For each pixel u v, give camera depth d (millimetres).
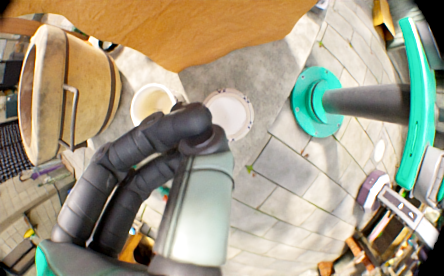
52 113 108
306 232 1123
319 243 1156
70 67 121
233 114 201
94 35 66
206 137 54
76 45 128
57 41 82
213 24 138
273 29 176
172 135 60
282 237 1162
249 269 1367
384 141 773
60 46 90
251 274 1406
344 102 503
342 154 899
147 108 264
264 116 279
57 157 1365
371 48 579
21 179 558
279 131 936
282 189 1034
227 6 106
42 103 86
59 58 94
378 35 476
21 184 525
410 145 105
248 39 199
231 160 55
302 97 816
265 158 992
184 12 99
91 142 353
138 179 72
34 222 520
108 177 55
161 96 283
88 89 174
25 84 99
